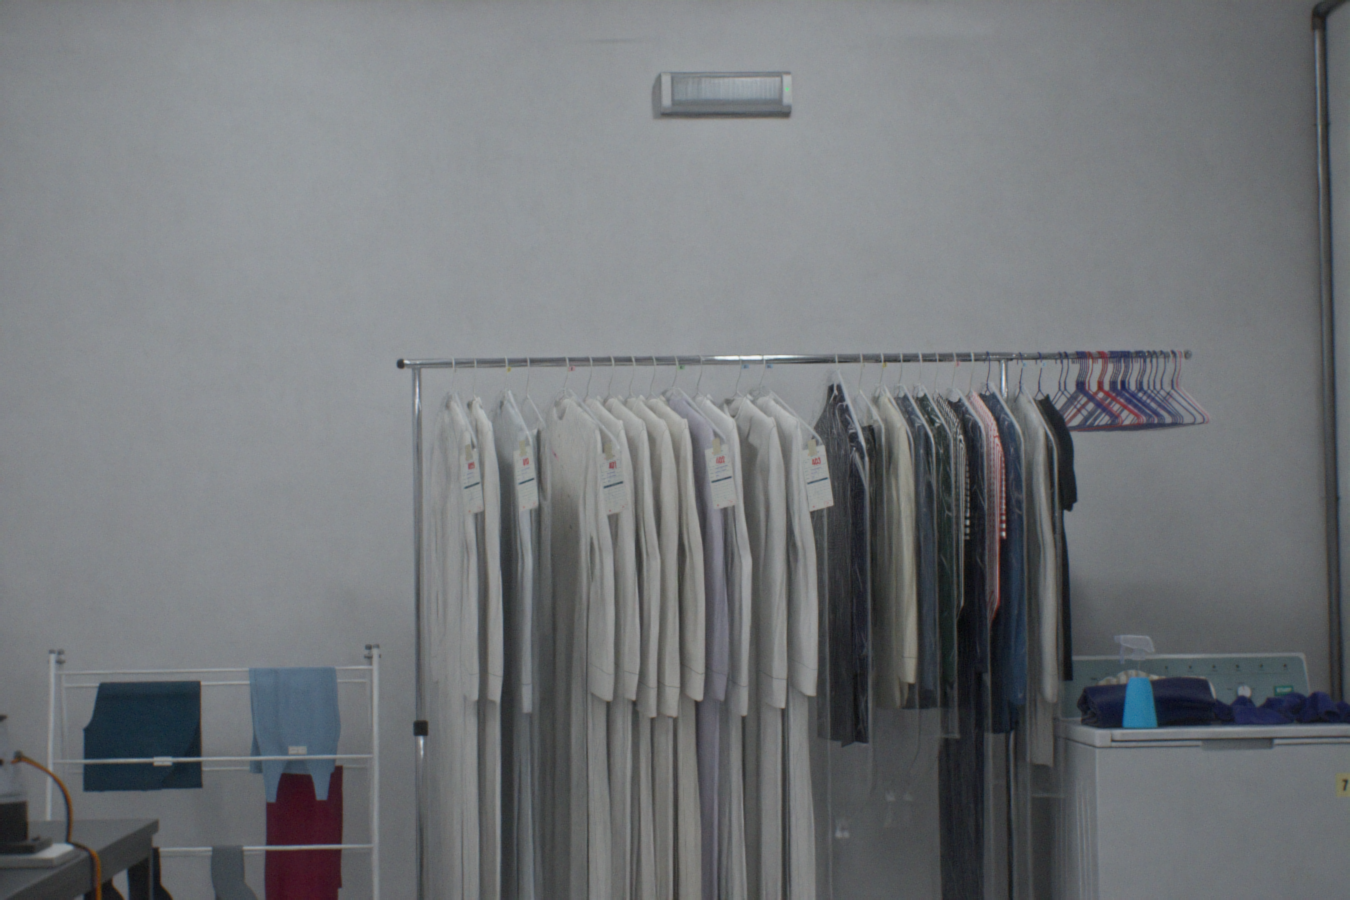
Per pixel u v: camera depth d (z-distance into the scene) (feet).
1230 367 26.953
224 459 26.448
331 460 26.496
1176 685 24.006
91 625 26.322
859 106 26.886
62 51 26.538
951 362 26.823
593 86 26.769
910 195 26.873
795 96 26.860
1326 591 26.905
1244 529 26.892
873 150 26.874
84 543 26.351
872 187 26.858
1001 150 26.934
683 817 24.465
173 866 26.263
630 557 24.275
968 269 26.870
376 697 25.288
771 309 26.761
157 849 24.855
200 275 26.511
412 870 26.369
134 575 26.361
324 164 26.613
